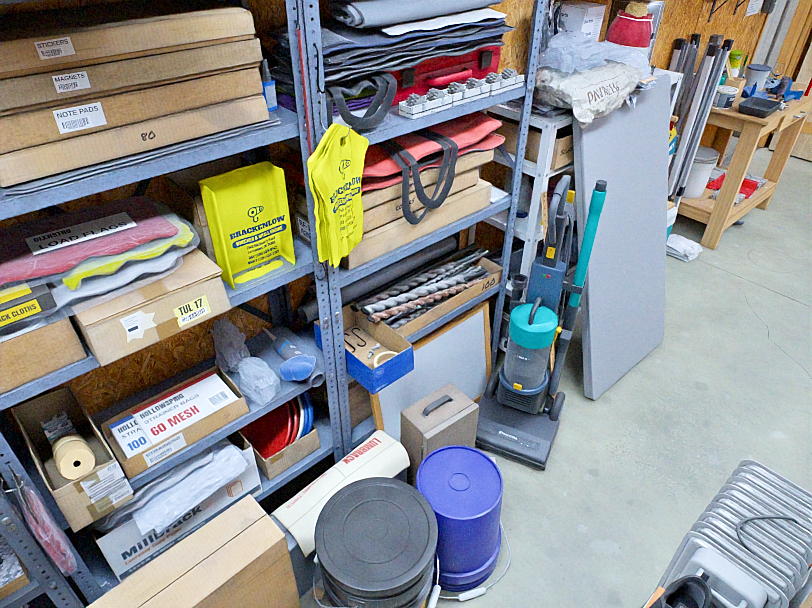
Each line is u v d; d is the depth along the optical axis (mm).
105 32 938
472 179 1824
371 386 1693
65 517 1242
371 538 1415
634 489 2074
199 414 1484
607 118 2000
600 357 2354
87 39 926
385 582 1324
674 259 3332
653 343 2661
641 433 2282
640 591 1778
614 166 2099
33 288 1059
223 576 1153
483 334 2287
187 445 1469
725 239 3524
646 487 2082
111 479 1278
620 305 2367
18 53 874
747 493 1346
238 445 1744
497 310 2253
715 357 2652
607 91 1838
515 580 1801
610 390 2474
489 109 2047
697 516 1989
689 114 2953
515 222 2235
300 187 1622
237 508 1277
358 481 1544
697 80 2862
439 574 1722
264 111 1195
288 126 1234
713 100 3090
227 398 1530
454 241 2216
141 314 1148
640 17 2040
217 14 1042
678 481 2104
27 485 1194
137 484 1402
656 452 2207
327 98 1287
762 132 3012
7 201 937
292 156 1531
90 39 929
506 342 2176
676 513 1998
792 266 3286
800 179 4245
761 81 3282
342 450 1951
